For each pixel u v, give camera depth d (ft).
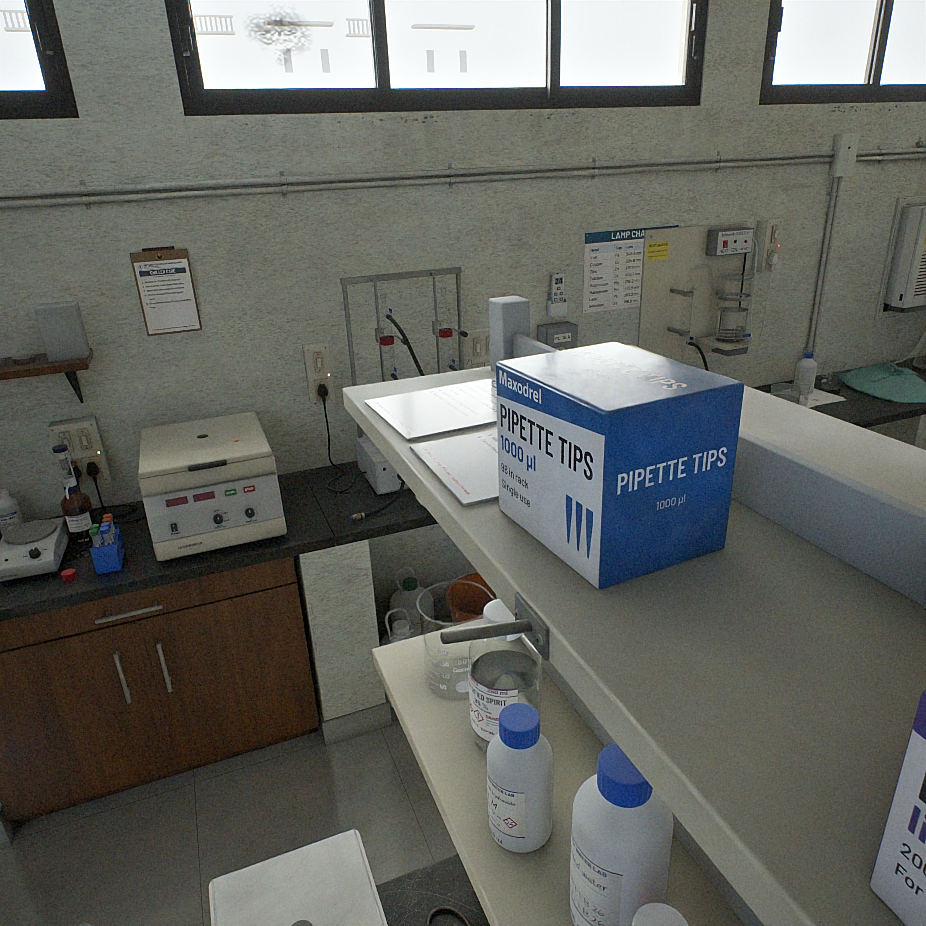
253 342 7.530
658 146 8.485
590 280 8.773
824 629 0.988
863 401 9.644
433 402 1.968
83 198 6.440
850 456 1.530
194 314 7.138
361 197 7.418
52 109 6.199
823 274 10.111
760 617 1.019
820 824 0.705
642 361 1.209
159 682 6.748
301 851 2.788
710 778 0.762
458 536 1.346
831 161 9.441
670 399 1.025
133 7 6.148
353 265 7.636
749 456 1.301
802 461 1.197
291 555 6.642
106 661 6.473
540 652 1.054
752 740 0.808
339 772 7.354
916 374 10.610
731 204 9.164
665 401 1.020
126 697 6.520
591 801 1.471
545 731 2.149
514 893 1.679
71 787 6.794
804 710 0.848
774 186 9.315
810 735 0.811
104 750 6.785
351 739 7.770
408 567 8.926
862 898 0.634
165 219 6.814
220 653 6.882
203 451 6.484
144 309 6.952
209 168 6.800
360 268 7.675
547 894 1.674
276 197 7.112
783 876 0.656
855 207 9.954
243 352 7.528
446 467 1.546
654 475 1.060
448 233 7.902
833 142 9.401
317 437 8.177
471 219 7.944
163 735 6.951
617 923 1.482
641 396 1.036
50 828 6.869
